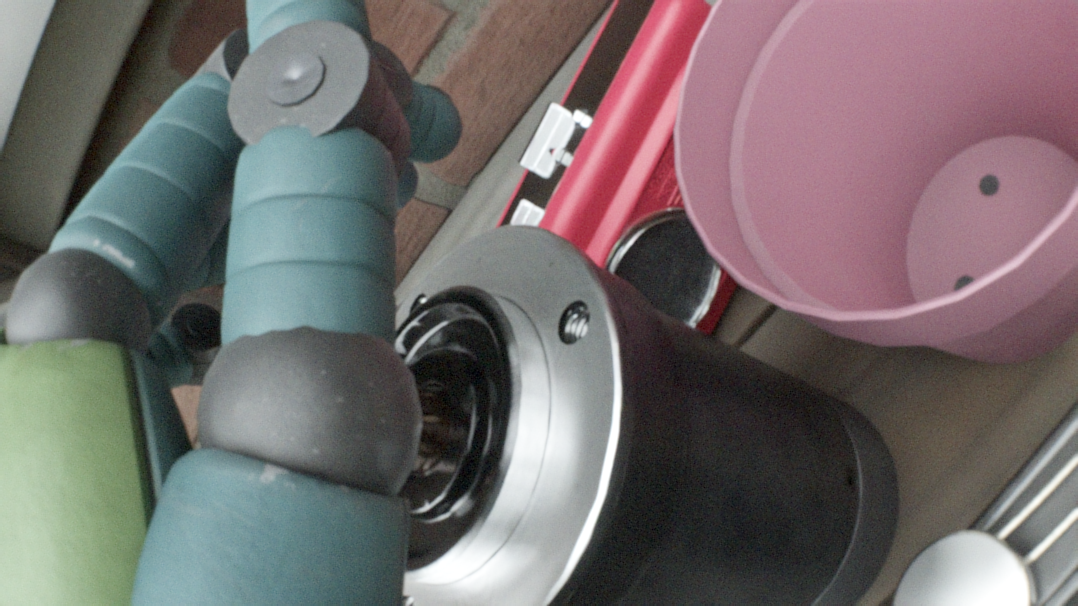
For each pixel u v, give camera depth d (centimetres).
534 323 13.8
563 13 41.0
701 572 13.9
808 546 16.0
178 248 7.7
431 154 13.2
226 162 8.6
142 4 30.5
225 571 5.4
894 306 19.1
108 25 30.4
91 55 31.1
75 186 38.7
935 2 16.1
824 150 19.4
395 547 6.6
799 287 15.5
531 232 14.8
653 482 12.1
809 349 23.8
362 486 6.5
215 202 8.4
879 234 20.6
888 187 20.8
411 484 14.2
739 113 18.3
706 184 17.2
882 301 18.8
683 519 13.1
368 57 7.4
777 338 25.0
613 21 23.2
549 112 23.5
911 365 20.5
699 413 13.7
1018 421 17.1
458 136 13.3
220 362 6.6
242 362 6.4
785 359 24.5
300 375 6.3
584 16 41.5
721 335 27.1
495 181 43.2
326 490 6.1
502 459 12.2
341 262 7.0
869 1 17.0
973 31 16.2
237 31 9.5
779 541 15.2
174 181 7.9
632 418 11.7
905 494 19.4
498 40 41.2
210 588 5.4
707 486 13.5
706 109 17.8
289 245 6.8
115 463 5.8
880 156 20.3
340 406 6.3
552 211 22.6
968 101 18.7
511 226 15.4
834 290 17.0
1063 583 7.9
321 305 6.7
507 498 12.2
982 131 19.5
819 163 19.4
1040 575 8.3
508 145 43.3
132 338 6.9
